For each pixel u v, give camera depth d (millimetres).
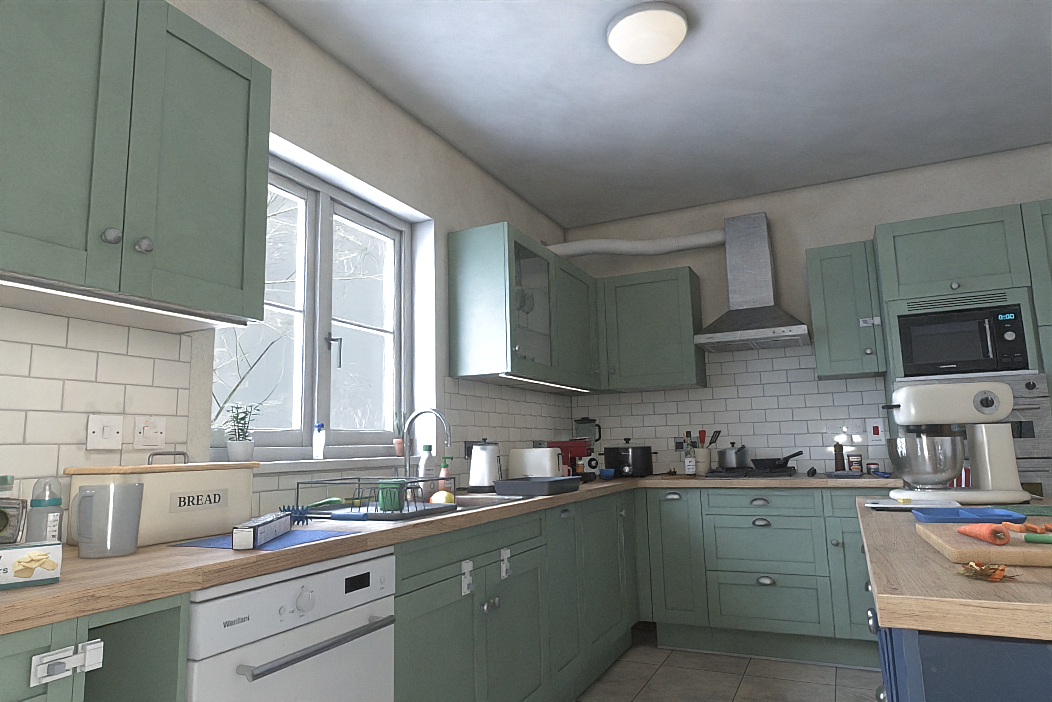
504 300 3086
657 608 3583
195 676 1186
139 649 1221
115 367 1701
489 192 3731
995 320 3065
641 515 3682
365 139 2743
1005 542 1026
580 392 4288
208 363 1961
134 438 1721
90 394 1639
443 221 3250
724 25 2476
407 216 3118
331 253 2718
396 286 3106
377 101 2843
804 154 3612
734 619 3409
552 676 2557
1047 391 2927
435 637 1894
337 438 2653
